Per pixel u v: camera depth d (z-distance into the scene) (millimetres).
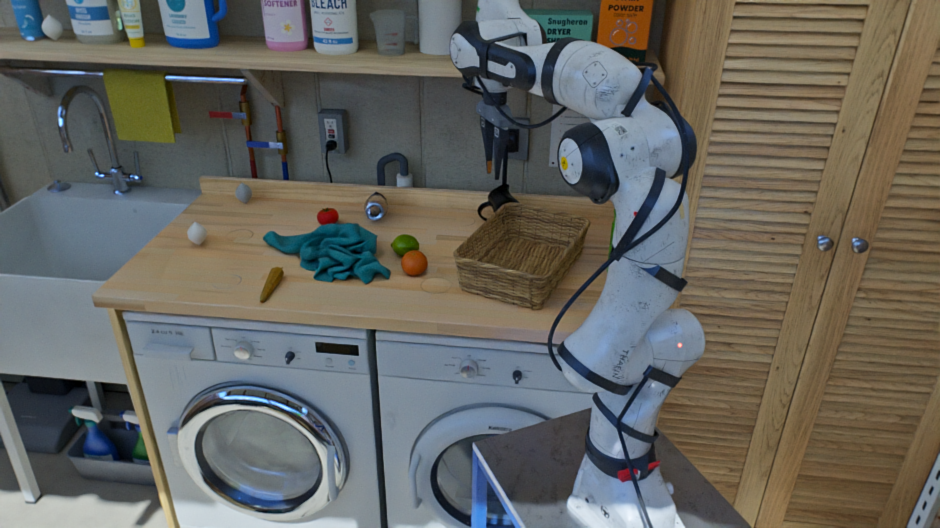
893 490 1959
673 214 1016
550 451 1455
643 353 1135
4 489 2360
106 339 1894
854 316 1730
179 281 1718
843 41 1431
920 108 1474
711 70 1486
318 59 1801
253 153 2175
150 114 1949
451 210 2065
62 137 1976
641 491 1245
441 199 2070
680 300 1763
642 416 1205
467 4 1913
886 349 1758
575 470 1410
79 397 2627
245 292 1676
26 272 2230
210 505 2032
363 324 1603
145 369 1810
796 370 1814
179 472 1981
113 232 2266
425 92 2045
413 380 1714
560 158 1079
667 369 1169
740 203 1625
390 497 1921
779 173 1579
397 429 1798
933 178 1543
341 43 1824
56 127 2256
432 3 1783
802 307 1725
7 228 2152
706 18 1439
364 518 1975
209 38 1885
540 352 1624
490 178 2147
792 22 1430
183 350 1736
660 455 1446
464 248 1683
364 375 1727
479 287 1651
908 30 1403
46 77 2171
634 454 1241
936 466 1294
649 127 1067
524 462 1428
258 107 2134
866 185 1561
